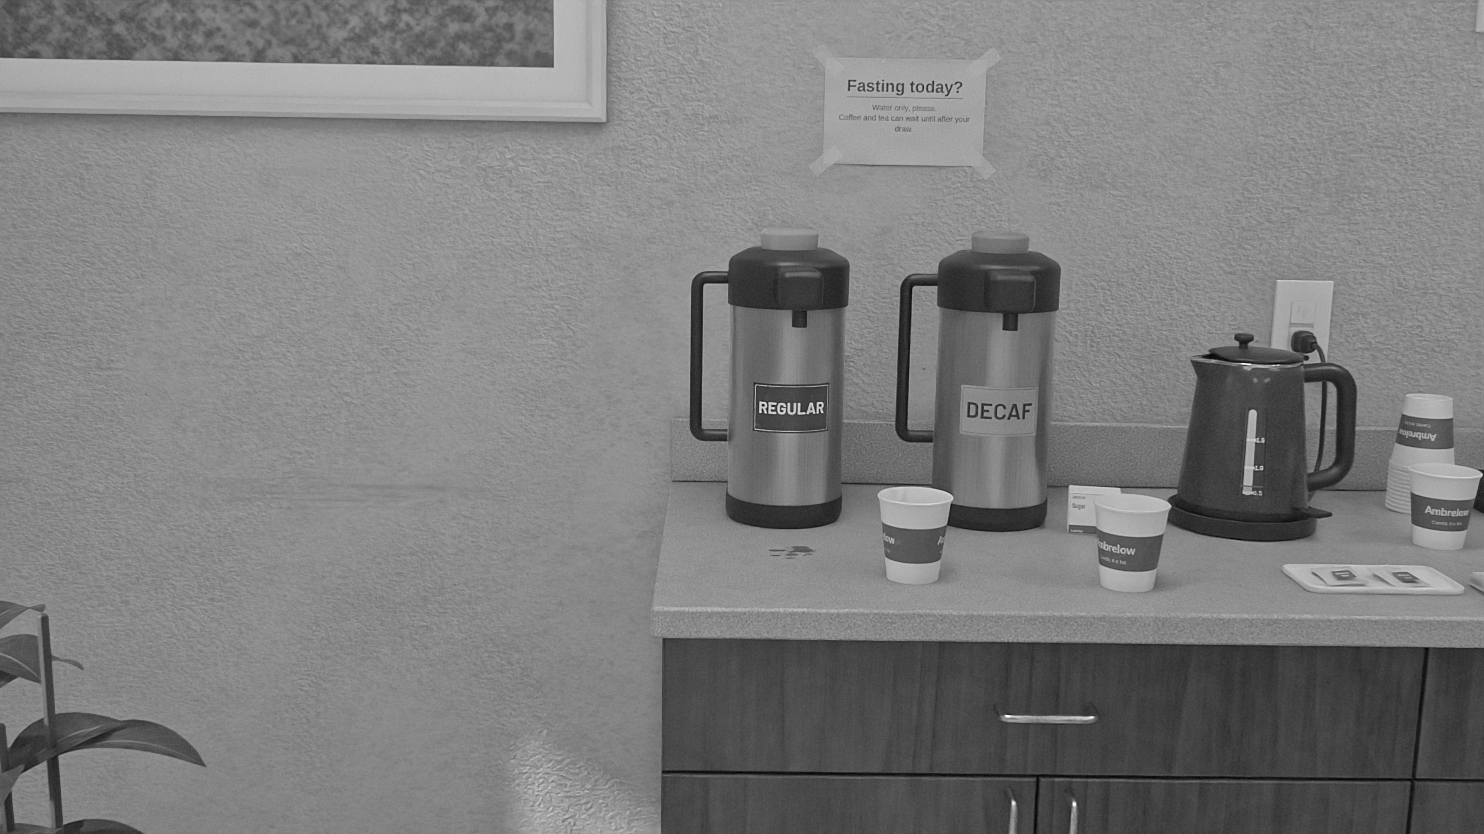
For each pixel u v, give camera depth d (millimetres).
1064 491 2039
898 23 1968
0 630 2105
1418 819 1577
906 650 1537
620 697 2134
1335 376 1834
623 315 2034
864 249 2022
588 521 2086
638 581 2103
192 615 2104
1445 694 1552
